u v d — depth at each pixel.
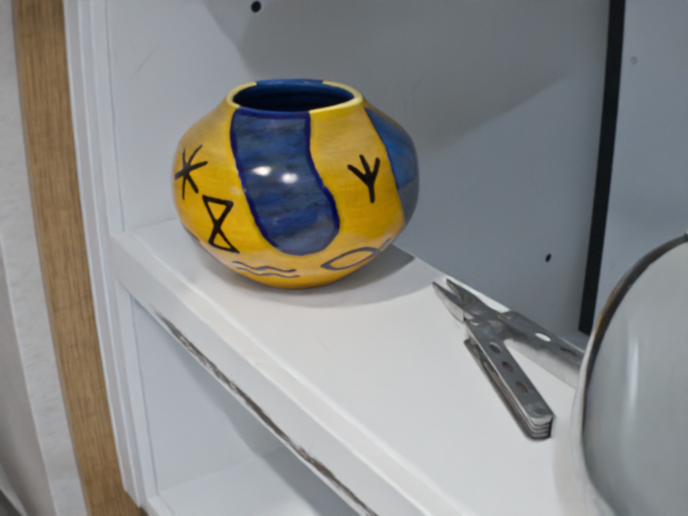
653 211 0.900
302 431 0.472
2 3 0.635
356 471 0.433
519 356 0.504
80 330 0.749
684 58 0.818
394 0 0.736
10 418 0.909
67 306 0.734
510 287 0.946
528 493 0.394
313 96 0.605
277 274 0.544
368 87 0.753
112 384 0.760
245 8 0.663
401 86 0.772
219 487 0.786
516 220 0.914
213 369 0.557
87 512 0.834
